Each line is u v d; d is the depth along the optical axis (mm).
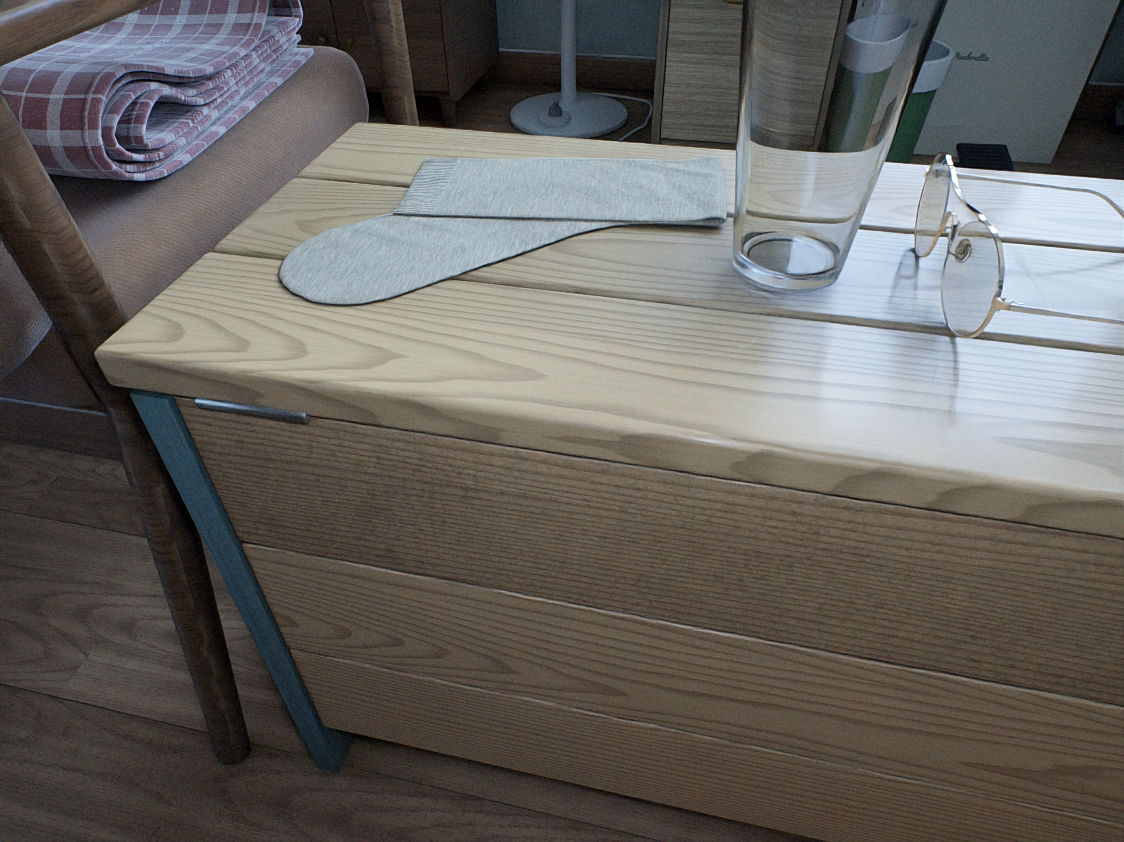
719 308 400
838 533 344
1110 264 424
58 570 837
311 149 720
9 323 437
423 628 482
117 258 526
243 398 372
